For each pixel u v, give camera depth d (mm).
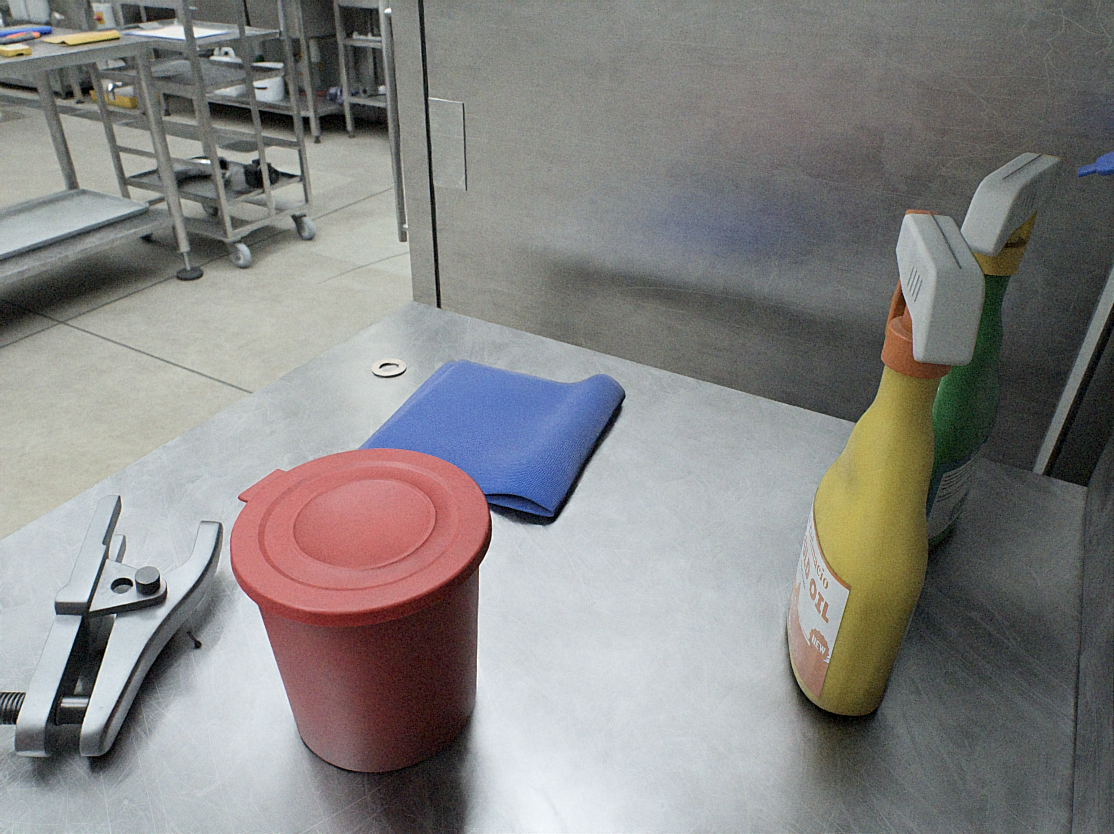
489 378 794
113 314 2967
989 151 696
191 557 538
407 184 1025
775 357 884
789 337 865
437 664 419
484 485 649
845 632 447
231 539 407
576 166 897
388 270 3336
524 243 978
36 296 3088
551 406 752
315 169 4508
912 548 423
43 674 452
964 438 546
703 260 874
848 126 742
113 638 482
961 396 536
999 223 476
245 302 3065
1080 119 654
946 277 361
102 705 451
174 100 5917
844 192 770
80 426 2354
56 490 2105
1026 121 673
